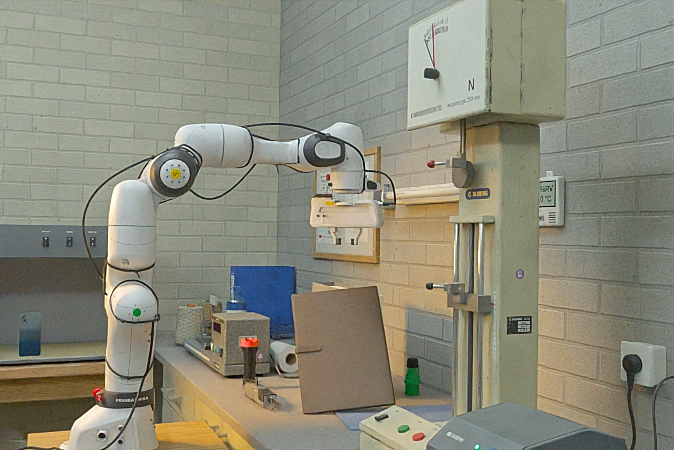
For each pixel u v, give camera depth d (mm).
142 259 1757
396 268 2565
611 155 1648
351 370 2002
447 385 2248
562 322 1784
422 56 1574
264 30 3728
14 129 3271
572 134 1766
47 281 3219
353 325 2059
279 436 1741
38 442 1808
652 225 1538
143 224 1754
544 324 1844
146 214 1761
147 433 1753
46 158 3321
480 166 1518
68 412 3346
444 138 2295
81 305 3272
